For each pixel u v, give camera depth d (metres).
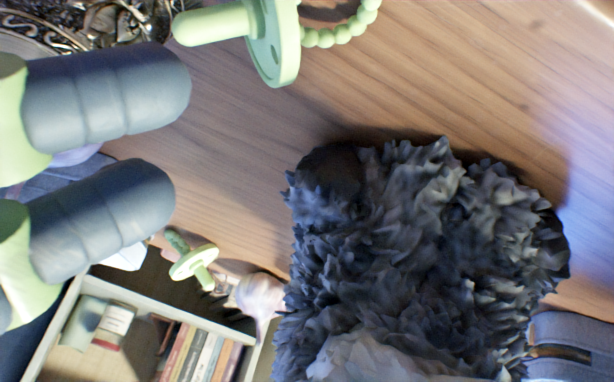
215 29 0.151
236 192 0.337
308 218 0.223
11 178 0.068
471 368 0.187
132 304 1.302
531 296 0.216
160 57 0.076
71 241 0.073
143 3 0.162
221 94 0.241
